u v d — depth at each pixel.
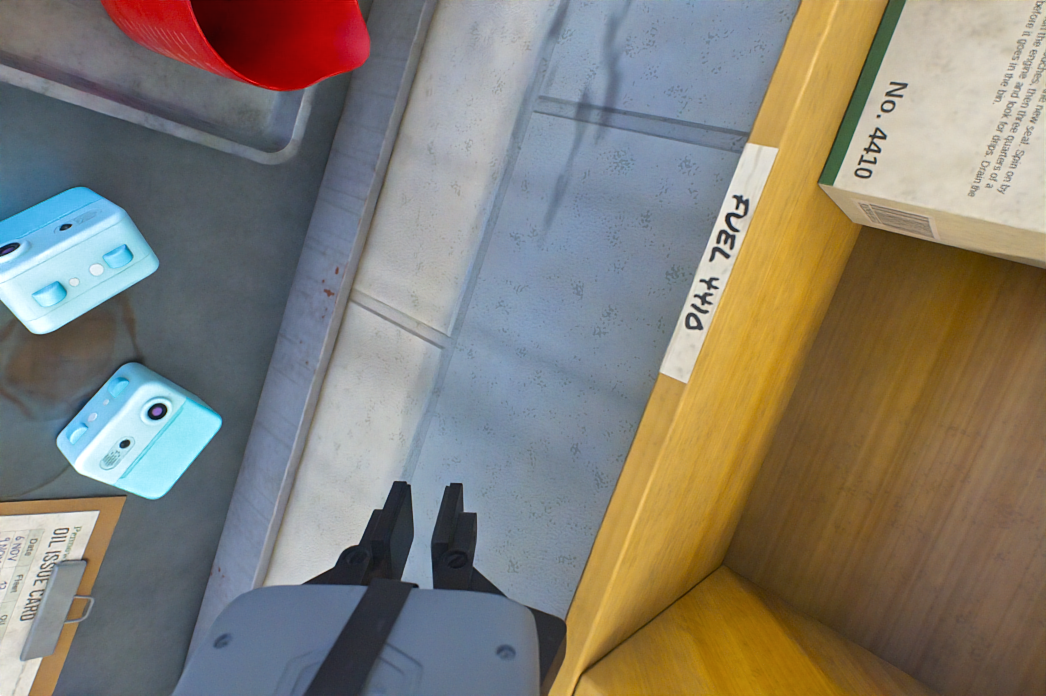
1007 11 0.231
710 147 0.444
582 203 0.500
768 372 0.322
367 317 0.635
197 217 0.578
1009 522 0.328
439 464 0.567
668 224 0.458
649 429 0.241
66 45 0.458
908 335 0.359
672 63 0.464
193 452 0.600
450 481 0.558
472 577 0.230
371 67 0.629
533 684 0.173
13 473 0.535
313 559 0.657
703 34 0.452
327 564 0.645
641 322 0.465
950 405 0.346
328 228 0.650
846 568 0.369
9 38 0.433
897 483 0.357
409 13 0.602
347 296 0.644
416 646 0.178
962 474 0.341
